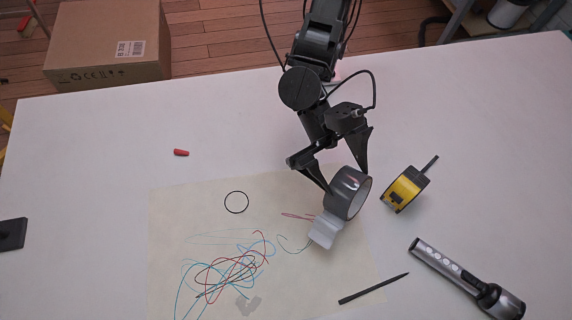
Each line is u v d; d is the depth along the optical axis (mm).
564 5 1680
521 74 875
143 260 581
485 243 627
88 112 742
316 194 663
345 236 621
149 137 715
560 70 891
